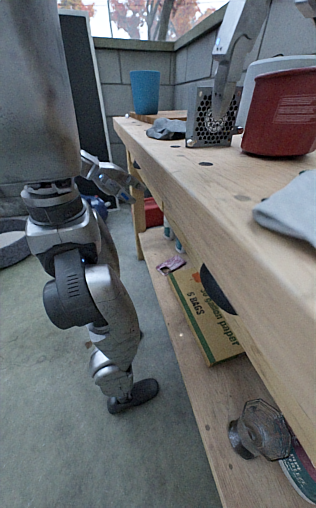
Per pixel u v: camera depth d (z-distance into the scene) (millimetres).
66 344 907
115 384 521
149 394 733
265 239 109
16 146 202
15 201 1826
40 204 282
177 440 654
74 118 239
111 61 1412
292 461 405
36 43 163
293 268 90
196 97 280
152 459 622
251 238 110
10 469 613
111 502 562
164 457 625
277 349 95
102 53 1378
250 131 251
